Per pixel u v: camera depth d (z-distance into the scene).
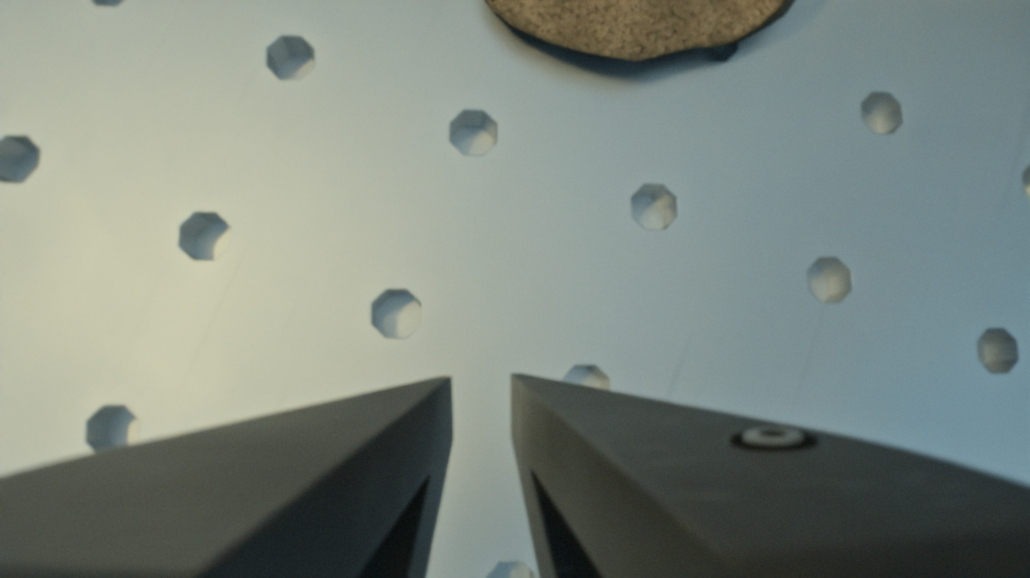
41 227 0.174
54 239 0.174
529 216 0.186
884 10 0.204
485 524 0.174
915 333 0.191
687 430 0.057
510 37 0.192
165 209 0.177
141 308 0.173
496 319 0.181
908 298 0.192
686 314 0.186
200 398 0.172
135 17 0.183
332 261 0.179
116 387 0.170
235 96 0.183
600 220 0.187
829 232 0.193
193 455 0.050
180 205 0.178
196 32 0.184
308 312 0.177
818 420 0.185
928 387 0.190
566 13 0.180
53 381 0.169
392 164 0.184
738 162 0.193
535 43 0.192
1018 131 0.203
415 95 0.187
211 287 0.176
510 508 0.175
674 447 0.051
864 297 0.191
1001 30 0.207
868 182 0.196
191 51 0.183
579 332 0.183
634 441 0.054
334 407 0.072
